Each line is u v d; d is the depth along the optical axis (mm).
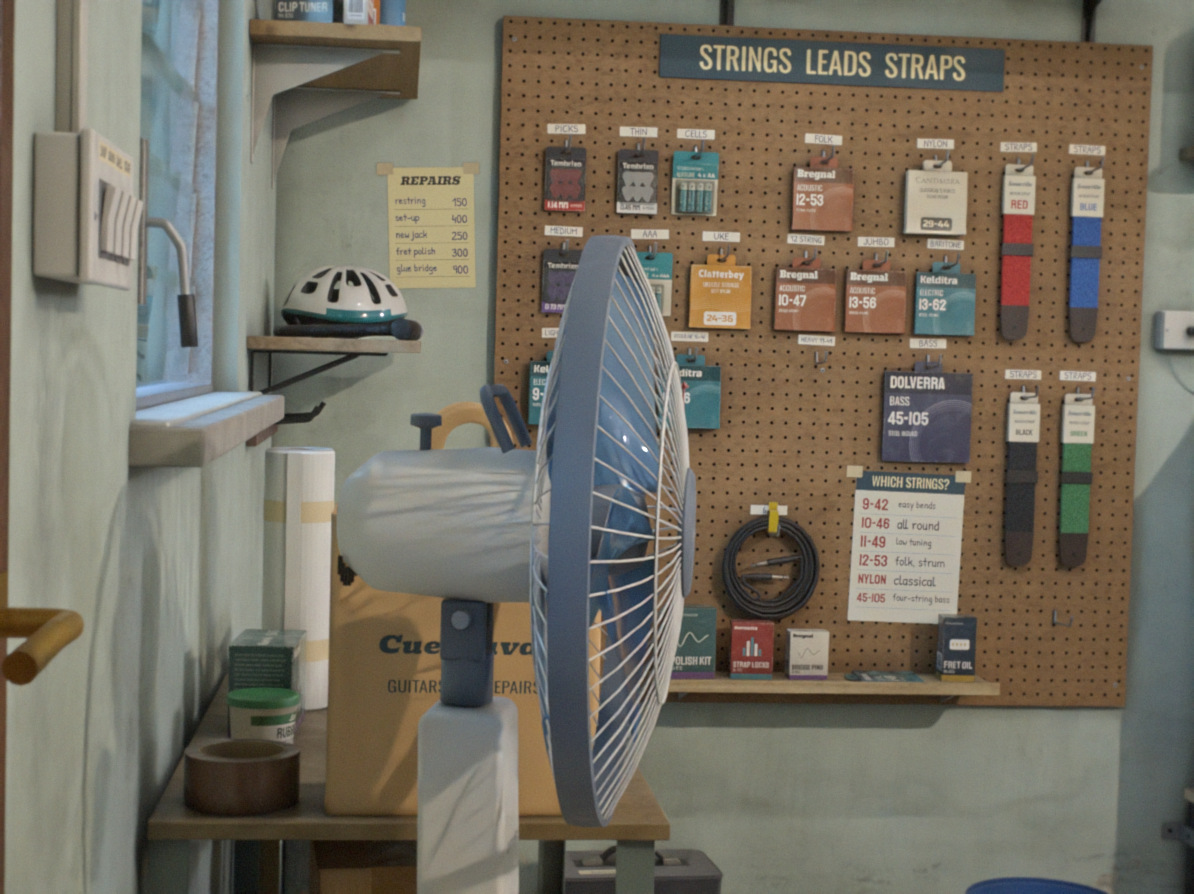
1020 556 3441
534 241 3338
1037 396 3434
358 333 2790
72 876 1341
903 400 3405
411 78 3048
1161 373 3490
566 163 3325
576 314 1256
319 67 2750
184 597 2013
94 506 1402
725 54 3350
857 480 3420
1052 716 3506
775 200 3377
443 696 1419
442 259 3344
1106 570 3477
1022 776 3506
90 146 1138
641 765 3432
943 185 3382
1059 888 3328
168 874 1683
